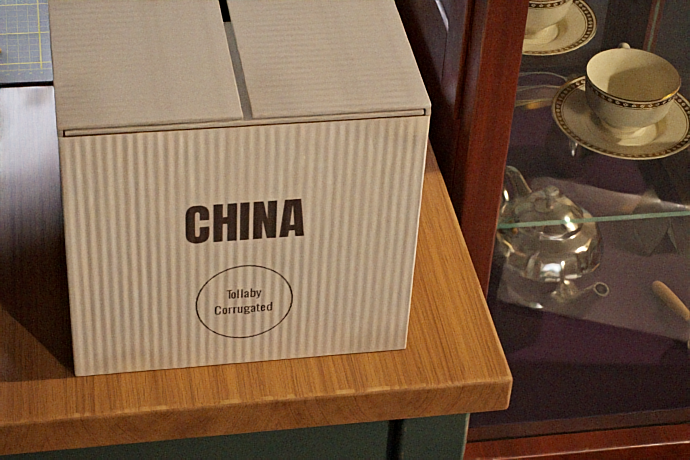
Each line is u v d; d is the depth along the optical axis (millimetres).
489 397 1262
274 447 1324
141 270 1176
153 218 1147
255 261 1188
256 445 1319
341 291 1221
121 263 1168
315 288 1215
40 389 1221
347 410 1245
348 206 1170
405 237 1198
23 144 1444
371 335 1255
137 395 1221
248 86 1131
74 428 1208
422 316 1302
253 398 1225
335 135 1128
